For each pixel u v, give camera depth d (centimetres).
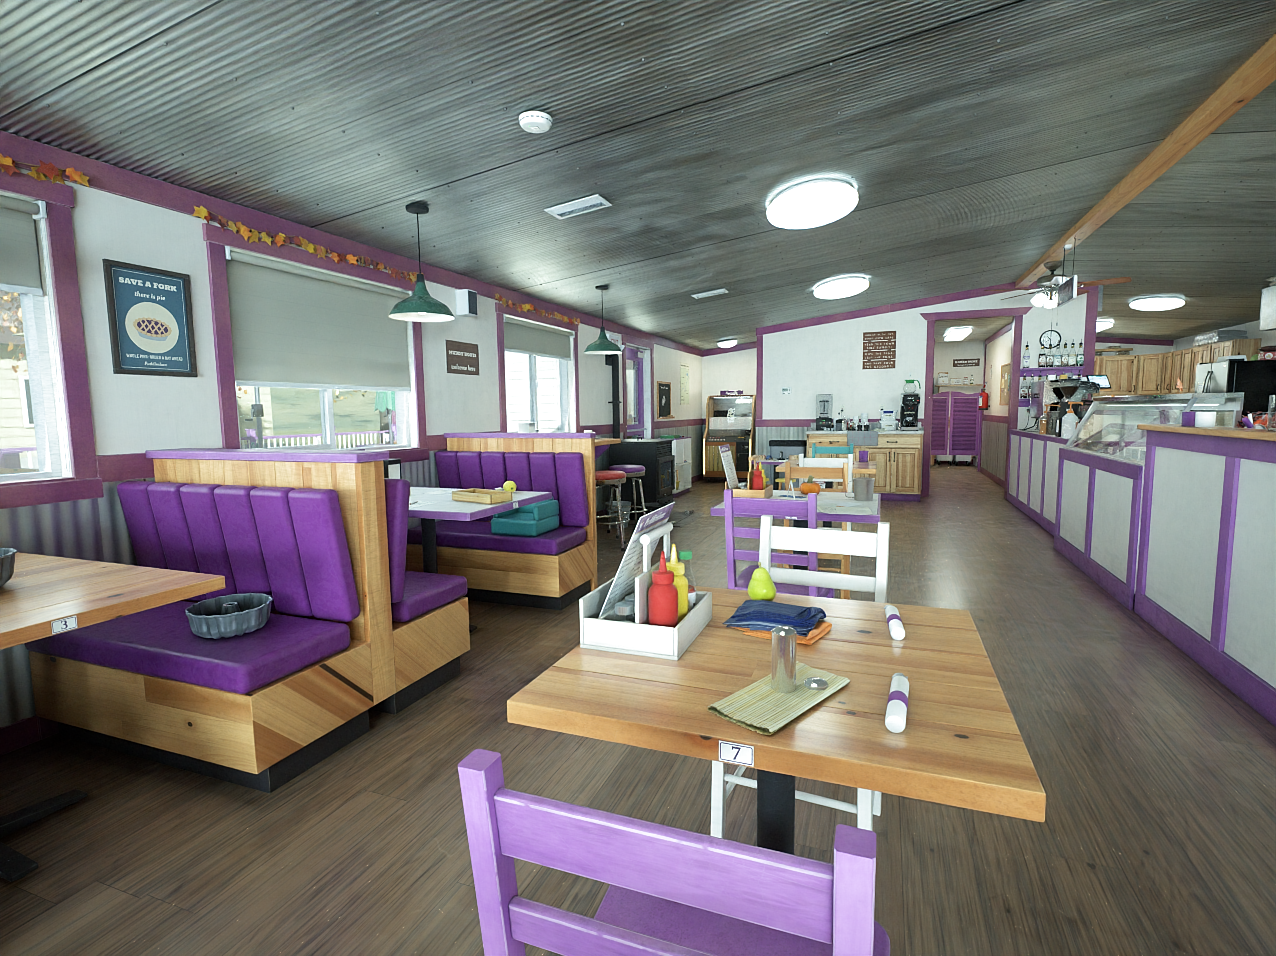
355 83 226.6
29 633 145.4
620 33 216.9
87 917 156.1
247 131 247.7
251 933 150.6
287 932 150.8
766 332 920.2
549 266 481.6
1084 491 474.7
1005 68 272.3
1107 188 460.9
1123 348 1216.1
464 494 336.0
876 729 93.6
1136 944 144.4
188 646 211.9
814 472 395.4
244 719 198.6
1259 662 255.0
